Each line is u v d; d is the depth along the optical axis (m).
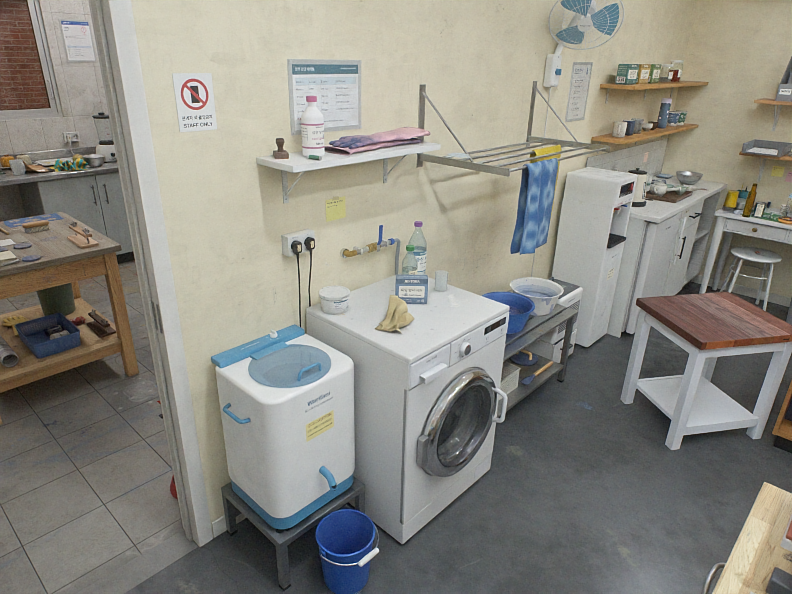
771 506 1.224
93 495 2.356
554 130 3.194
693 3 4.167
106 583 1.971
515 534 2.215
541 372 3.119
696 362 2.516
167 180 1.618
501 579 2.023
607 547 2.167
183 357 1.824
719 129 4.341
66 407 2.925
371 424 2.053
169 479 2.454
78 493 2.365
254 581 1.992
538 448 2.706
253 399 1.716
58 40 4.520
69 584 1.964
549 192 2.409
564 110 3.211
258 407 1.707
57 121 4.683
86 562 2.050
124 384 3.136
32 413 2.871
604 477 2.529
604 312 3.662
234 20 1.624
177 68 1.546
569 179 3.383
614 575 2.050
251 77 1.717
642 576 2.049
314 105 1.796
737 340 2.478
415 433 1.962
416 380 1.859
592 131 3.556
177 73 1.547
